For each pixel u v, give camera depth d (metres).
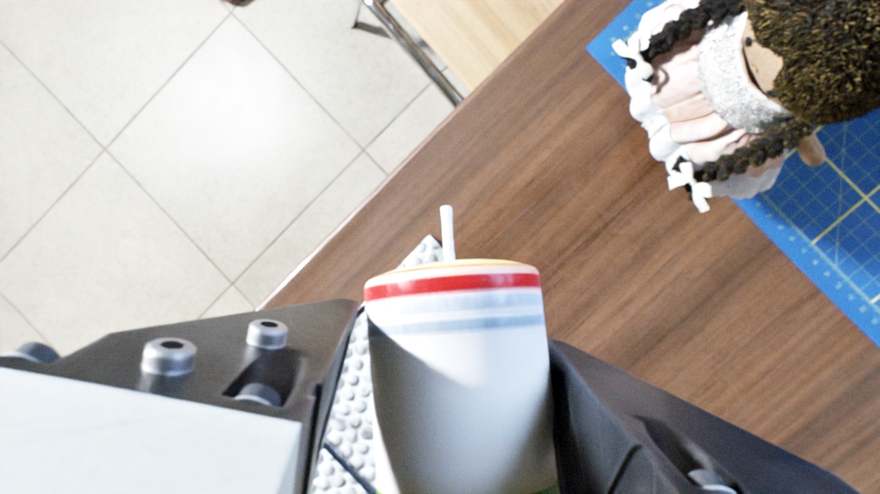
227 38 1.120
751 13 0.213
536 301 0.113
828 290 0.337
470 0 0.641
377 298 0.112
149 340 0.077
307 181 1.125
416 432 0.103
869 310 0.335
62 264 1.182
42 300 1.191
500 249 0.355
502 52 0.642
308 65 1.109
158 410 0.057
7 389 0.056
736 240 0.342
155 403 0.057
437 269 0.106
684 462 0.079
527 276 0.112
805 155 0.267
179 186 1.149
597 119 0.344
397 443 0.105
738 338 0.346
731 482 0.071
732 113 0.255
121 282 1.173
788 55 0.203
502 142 0.350
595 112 0.344
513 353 0.105
